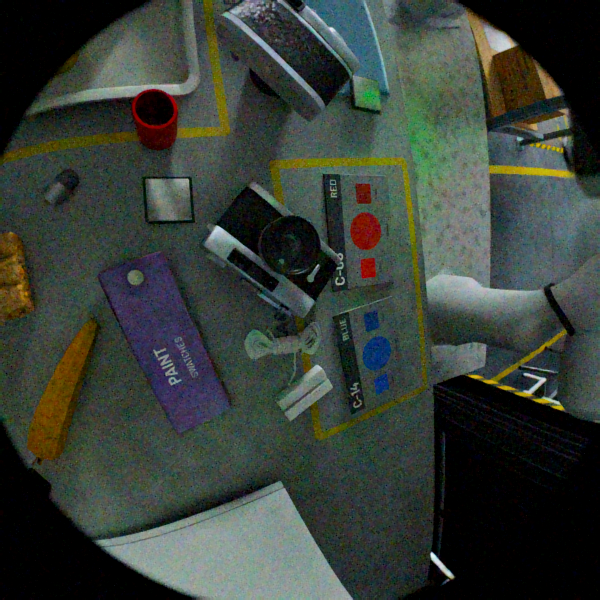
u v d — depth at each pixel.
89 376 0.221
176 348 0.226
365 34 0.296
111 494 0.232
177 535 0.233
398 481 0.381
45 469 0.206
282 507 0.257
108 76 0.202
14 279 0.181
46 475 0.207
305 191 0.286
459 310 0.539
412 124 0.584
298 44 0.215
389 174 0.327
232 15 0.193
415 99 0.583
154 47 0.213
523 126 1.434
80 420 0.220
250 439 0.285
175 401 0.229
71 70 0.187
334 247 0.302
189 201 0.237
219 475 0.274
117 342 0.229
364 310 0.325
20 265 0.187
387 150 0.323
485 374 1.761
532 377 1.904
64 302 0.210
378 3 0.303
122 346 0.231
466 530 1.522
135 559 0.202
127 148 0.218
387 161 0.324
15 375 0.196
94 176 0.211
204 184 0.247
